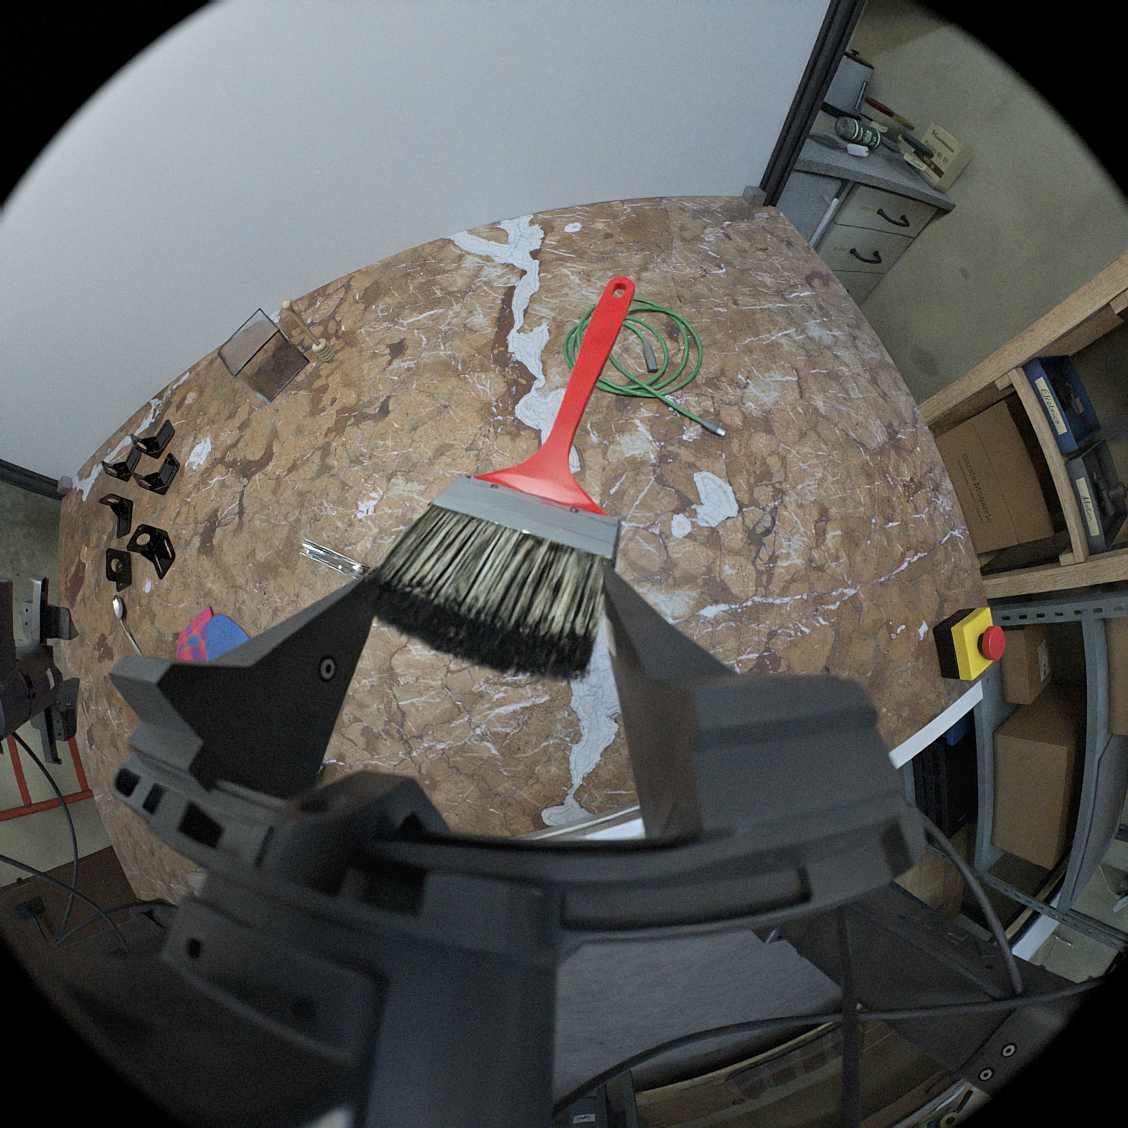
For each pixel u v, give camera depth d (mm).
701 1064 934
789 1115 548
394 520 395
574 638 113
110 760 351
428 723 370
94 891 352
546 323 425
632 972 1043
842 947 91
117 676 51
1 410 174
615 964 1050
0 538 430
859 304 998
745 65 212
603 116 305
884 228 612
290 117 179
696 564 389
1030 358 348
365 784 52
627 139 347
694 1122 712
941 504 399
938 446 717
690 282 435
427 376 416
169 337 356
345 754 365
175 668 55
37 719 143
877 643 377
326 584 387
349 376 419
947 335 727
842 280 847
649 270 437
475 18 137
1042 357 345
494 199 410
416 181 341
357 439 407
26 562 549
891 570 388
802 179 494
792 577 387
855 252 706
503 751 367
